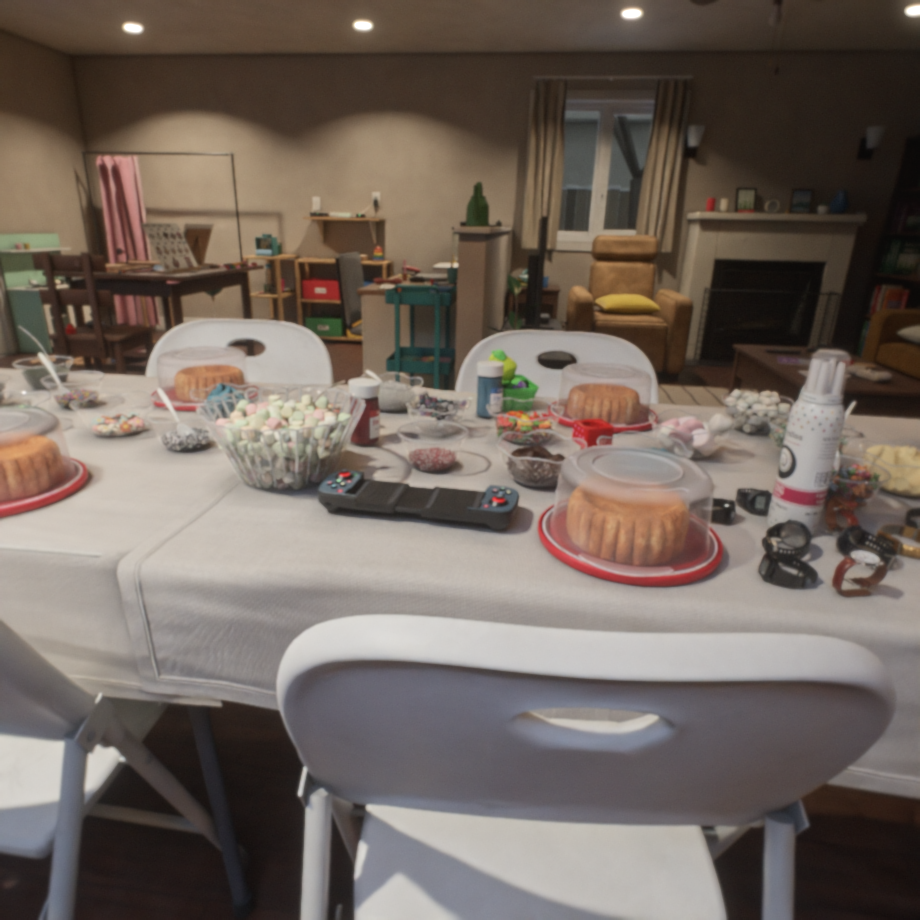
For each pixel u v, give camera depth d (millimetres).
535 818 516
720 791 500
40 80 5332
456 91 5388
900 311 3974
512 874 673
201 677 684
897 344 3874
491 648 372
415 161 5619
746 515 787
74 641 719
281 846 1151
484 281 2849
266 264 5693
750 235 5187
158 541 686
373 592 638
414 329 3433
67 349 3498
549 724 424
